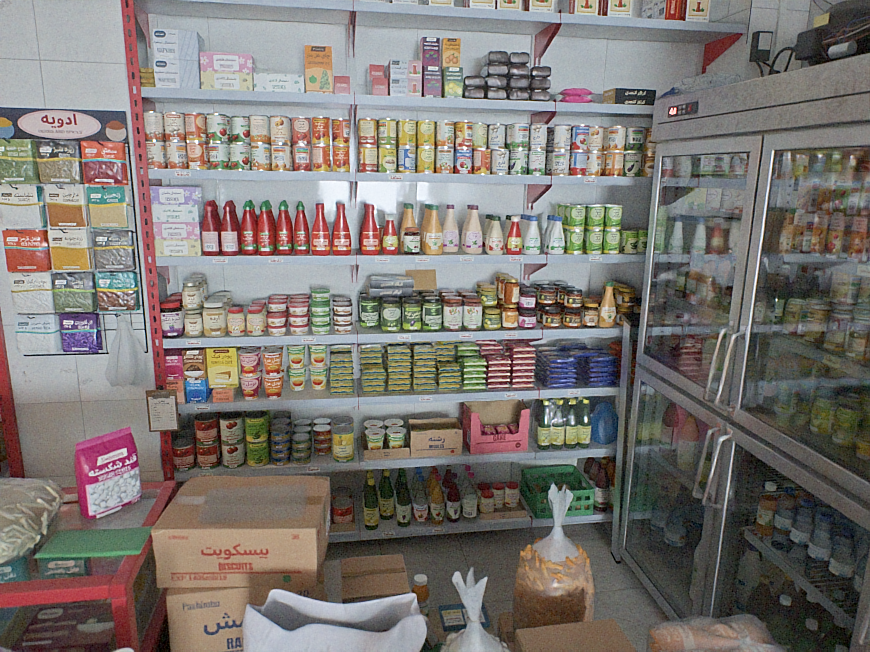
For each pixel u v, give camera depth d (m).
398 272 3.072
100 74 2.381
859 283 1.852
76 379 2.623
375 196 2.972
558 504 1.866
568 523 3.173
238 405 2.767
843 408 1.779
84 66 2.367
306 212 2.937
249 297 2.985
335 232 2.681
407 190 2.989
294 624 1.537
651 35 2.870
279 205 2.682
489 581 2.916
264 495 1.736
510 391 2.968
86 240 2.435
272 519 1.616
